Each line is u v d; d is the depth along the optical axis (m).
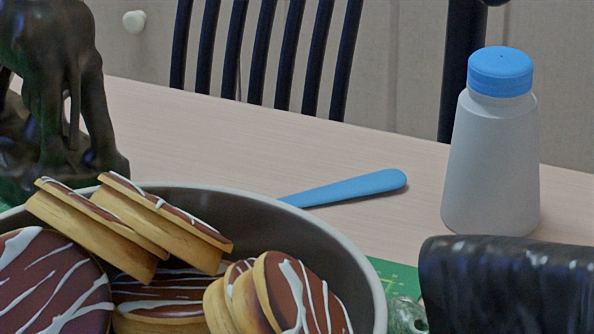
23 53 0.934
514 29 1.940
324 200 0.990
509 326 0.771
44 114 0.939
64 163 0.954
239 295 0.757
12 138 1.008
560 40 1.921
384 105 2.064
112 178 0.813
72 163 0.978
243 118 1.091
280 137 1.068
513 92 0.919
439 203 0.995
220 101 1.113
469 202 0.949
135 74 2.198
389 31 2.010
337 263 0.831
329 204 0.994
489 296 0.780
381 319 0.764
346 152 1.051
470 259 0.792
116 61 2.200
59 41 0.932
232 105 1.107
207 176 1.024
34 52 0.929
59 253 0.802
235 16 1.350
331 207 0.991
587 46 1.911
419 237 0.962
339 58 1.314
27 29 0.927
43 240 0.802
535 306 0.758
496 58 0.925
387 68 2.036
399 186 1.002
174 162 1.039
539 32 1.928
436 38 1.987
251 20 2.082
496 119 0.922
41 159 0.953
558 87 1.952
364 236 0.963
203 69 1.369
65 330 0.803
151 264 0.815
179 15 1.370
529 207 0.955
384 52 2.027
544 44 1.932
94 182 0.965
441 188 1.011
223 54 2.124
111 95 1.121
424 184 1.015
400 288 0.909
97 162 0.965
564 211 0.987
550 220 0.978
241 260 0.797
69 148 0.948
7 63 0.950
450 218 0.965
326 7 1.316
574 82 1.940
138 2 2.139
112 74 2.213
